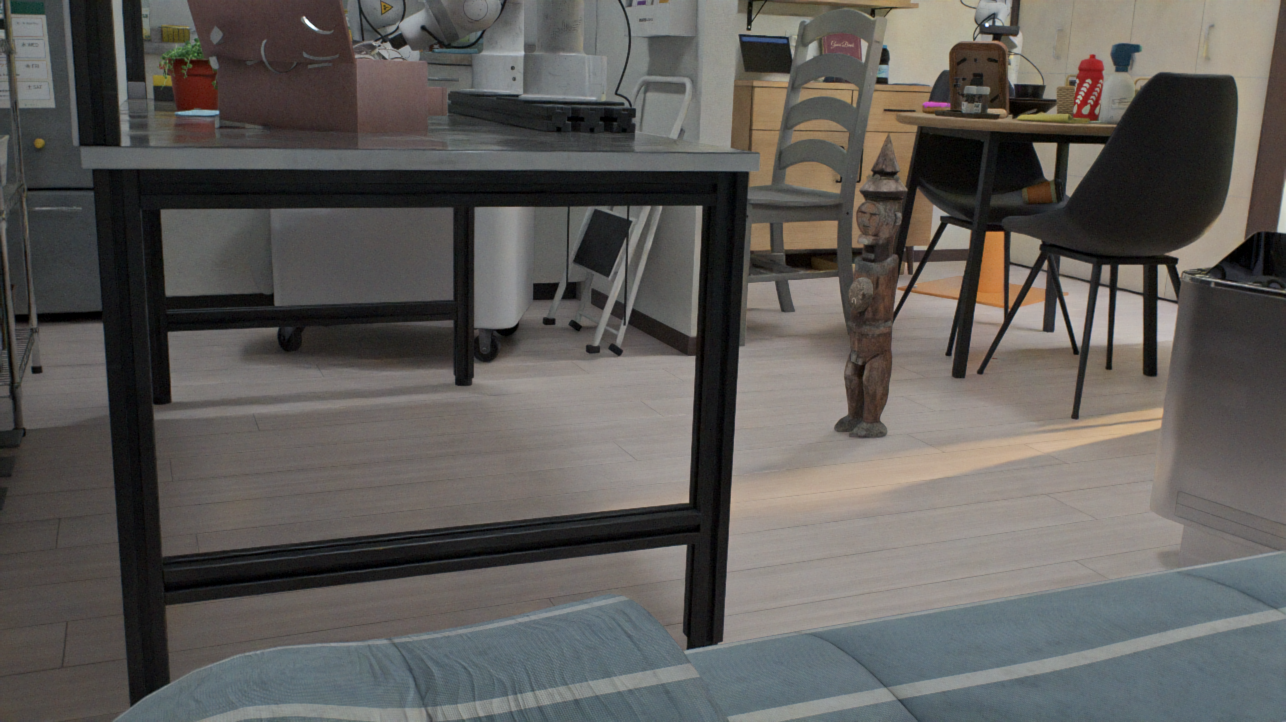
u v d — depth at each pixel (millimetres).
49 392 2925
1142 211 2936
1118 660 693
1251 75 4323
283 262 3301
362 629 1759
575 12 1998
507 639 613
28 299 3046
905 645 694
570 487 2389
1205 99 2859
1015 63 4546
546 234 4195
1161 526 2290
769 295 4571
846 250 3797
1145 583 806
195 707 524
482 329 3343
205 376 3123
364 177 1385
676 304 3614
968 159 3984
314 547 1494
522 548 1578
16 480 2318
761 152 4710
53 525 2104
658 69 3635
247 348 3441
